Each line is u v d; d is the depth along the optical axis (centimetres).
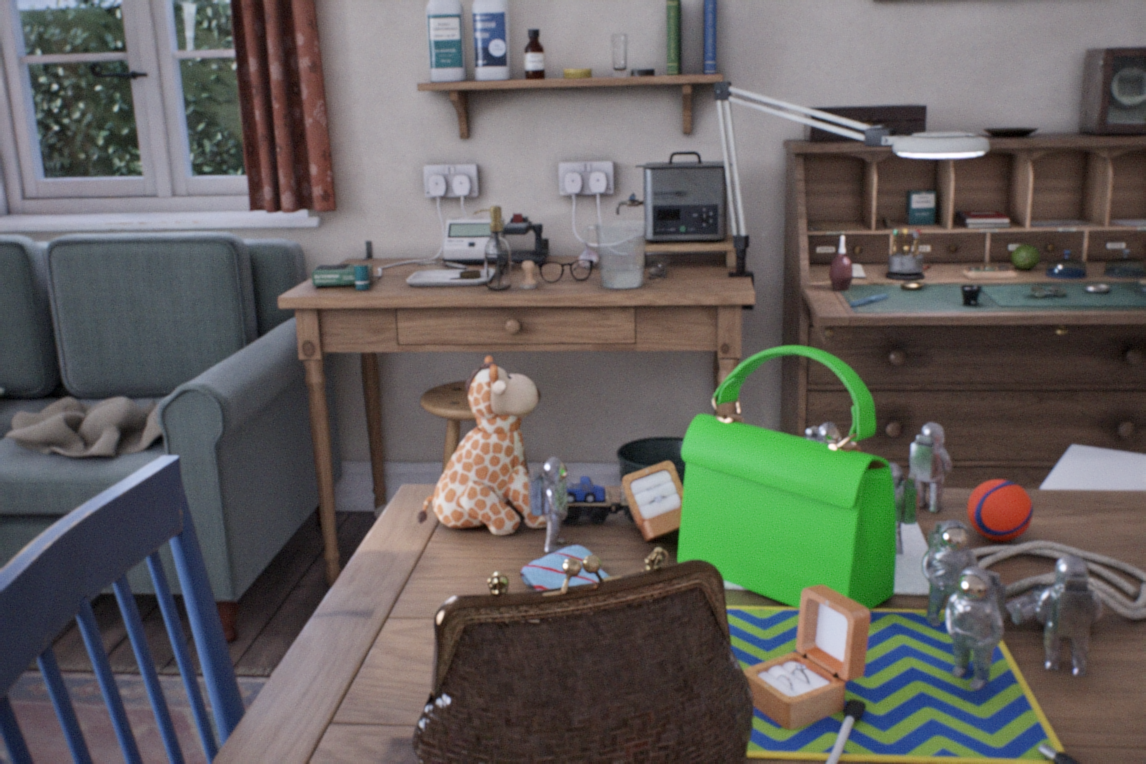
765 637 100.2
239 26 299.5
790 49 292.4
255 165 309.2
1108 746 83.5
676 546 120.7
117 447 258.7
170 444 241.6
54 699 92.9
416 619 106.1
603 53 297.2
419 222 314.0
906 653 96.7
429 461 332.6
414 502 135.4
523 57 299.5
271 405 272.1
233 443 249.3
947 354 260.8
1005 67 288.3
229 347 293.3
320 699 92.8
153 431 258.7
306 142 306.7
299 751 85.7
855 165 295.3
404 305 260.1
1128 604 100.3
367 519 330.4
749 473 107.1
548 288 263.2
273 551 273.3
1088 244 276.8
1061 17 283.9
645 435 323.9
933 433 126.0
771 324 311.8
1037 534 121.0
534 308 261.2
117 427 257.2
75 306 294.4
